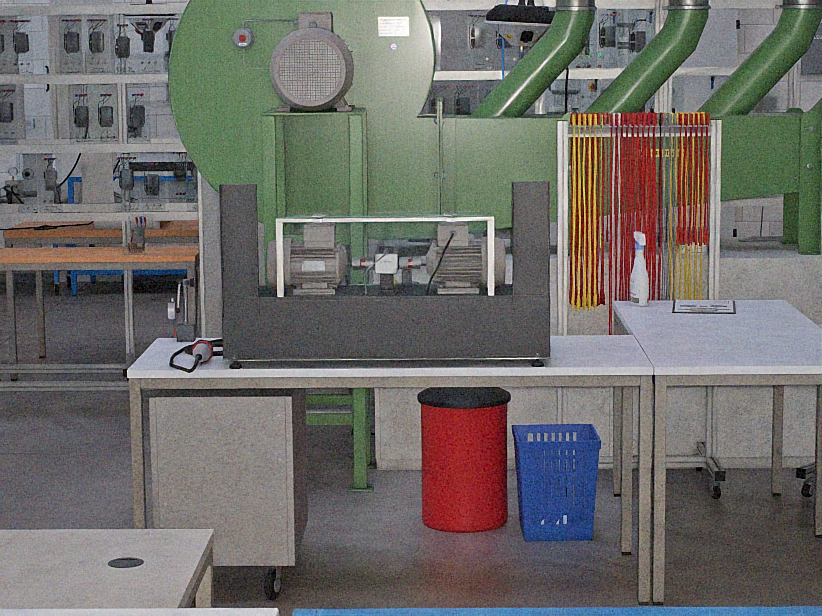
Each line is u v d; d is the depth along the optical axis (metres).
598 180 7.089
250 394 5.684
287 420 5.658
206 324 7.992
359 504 6.963
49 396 9.120
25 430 8.334
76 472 7.518
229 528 5.711
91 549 3.759
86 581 3.537
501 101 7.504
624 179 7.080
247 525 5.709
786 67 7.482
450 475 6.528
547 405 7.437
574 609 2.430
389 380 5.608
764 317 6.523
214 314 7.985
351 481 7.323
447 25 9.079
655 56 7.467
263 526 5.708
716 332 6.208
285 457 5.675
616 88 7.504
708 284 7.084
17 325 11.389
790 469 7.447
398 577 6.021
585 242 7.028
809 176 7.426
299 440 5.922
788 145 7.415
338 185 7.472
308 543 6.435
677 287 7.357
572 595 5.808
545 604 5.719
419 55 7.390
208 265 7.954
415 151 7.446
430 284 5.637
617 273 7.152
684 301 6.899
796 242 7.813
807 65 13.005
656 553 5.672
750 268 7.340
